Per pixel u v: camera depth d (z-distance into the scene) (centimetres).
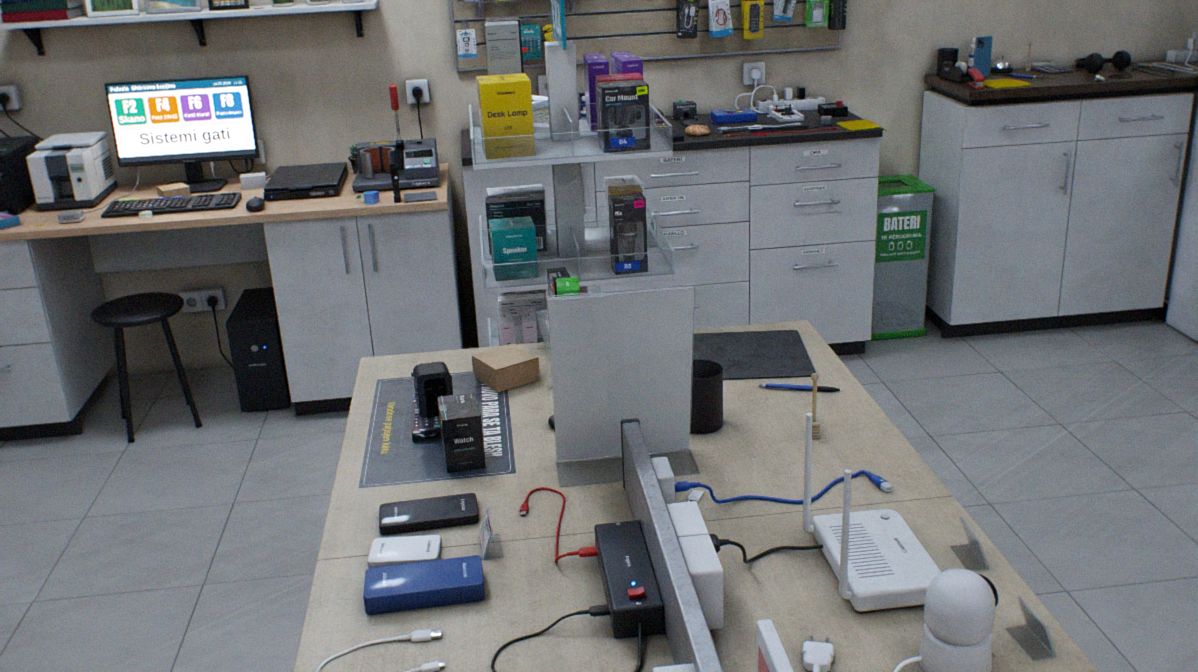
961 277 437.6
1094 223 436.1
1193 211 431.5
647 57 432.1
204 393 434.1
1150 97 420.3
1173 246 450.6
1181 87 423.8
